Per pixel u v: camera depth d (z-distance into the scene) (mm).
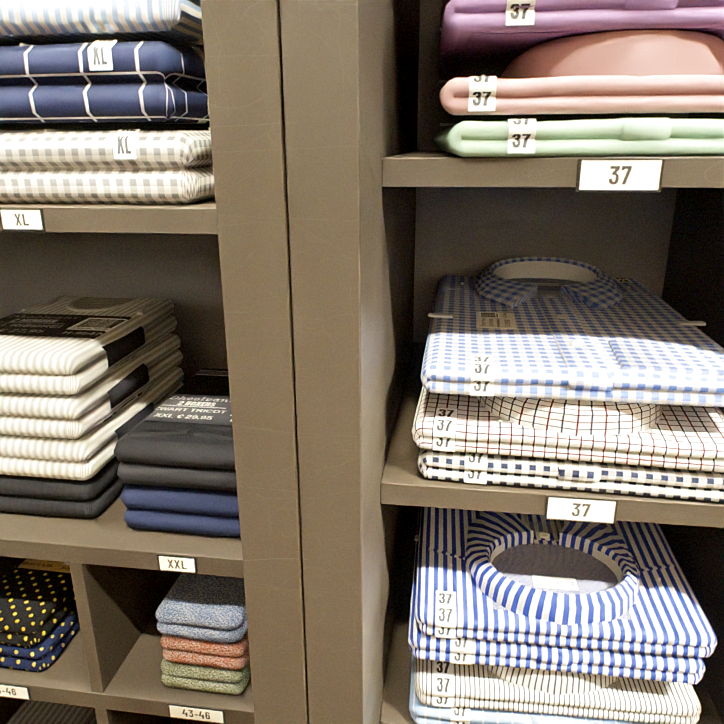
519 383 452
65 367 533
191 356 880
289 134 324
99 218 454
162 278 851
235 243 346
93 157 452
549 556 582
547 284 713
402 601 709
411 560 778
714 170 388
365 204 349
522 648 519
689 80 379
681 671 504
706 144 387
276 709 446
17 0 426
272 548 404
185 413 590
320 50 309
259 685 441
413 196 728
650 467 464
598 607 504
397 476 497
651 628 505
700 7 369
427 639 529
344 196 329
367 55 334
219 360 876
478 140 400
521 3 373
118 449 542
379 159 402
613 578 555
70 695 606
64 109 444
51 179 462
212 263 834
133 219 450
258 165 331
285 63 314
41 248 862
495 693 536
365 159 342
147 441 541
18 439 569
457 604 530
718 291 603
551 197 749
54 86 445
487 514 633
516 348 498
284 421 375
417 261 795
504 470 475
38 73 438
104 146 449
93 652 586
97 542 553
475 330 549
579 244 761
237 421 379
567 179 401
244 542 406
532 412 465
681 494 457
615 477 462
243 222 341
